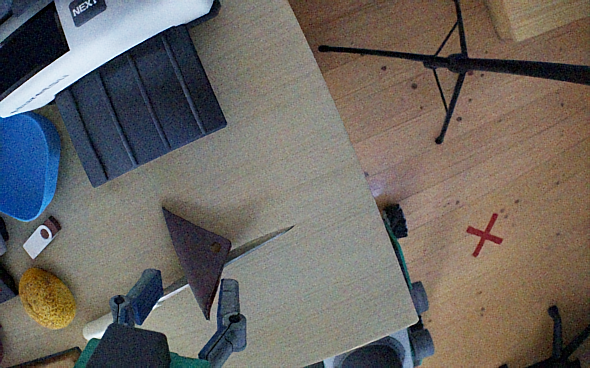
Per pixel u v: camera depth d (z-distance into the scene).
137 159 0.288
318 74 0.319
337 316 0.382
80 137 0.281
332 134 0.333
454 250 1.347
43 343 0.393
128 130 0.281
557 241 1.361
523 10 0.996
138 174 0.338
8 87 0.211
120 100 0.275
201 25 0.305
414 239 1.329
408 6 1.119
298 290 0.372
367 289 0.374
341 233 0.357
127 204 0.345
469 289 1.398
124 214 0.348
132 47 0.258
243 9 0.303
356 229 0.356
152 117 0.278
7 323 0.387
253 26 0.307
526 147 1.250
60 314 0.345
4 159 0.322
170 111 0.279
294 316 0.381
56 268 0.363
